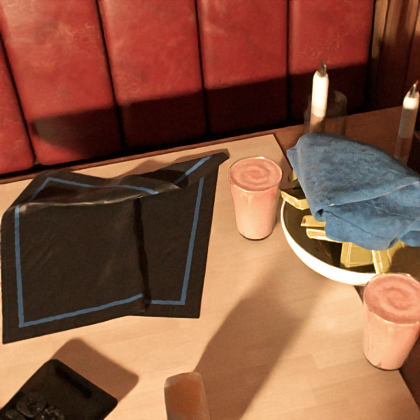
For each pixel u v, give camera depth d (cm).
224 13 154.3
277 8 156.7
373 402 83.2
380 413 82.1
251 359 88.8
